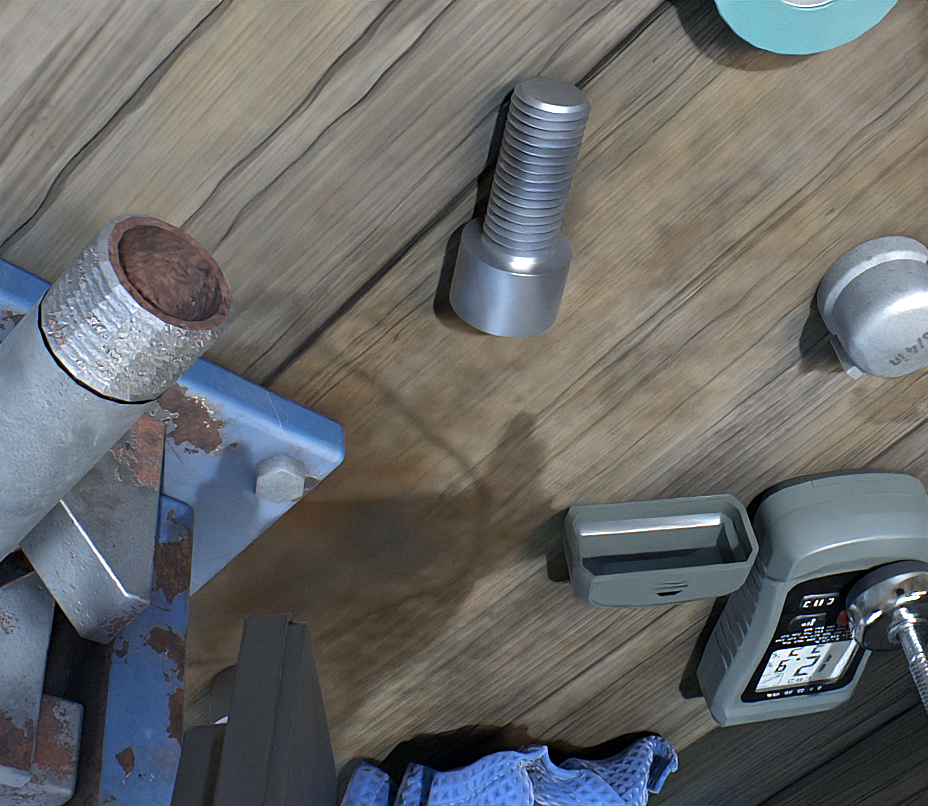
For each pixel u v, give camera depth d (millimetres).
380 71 287
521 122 289
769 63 317
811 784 591
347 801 455
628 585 390
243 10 267
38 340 227
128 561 272
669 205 337
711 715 480
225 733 116
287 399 339
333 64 282
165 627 296
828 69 323
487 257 301
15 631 265
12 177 275
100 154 279
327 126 292
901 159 350
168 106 276
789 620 434
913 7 318
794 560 406
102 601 267
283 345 329
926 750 561
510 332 306
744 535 416
